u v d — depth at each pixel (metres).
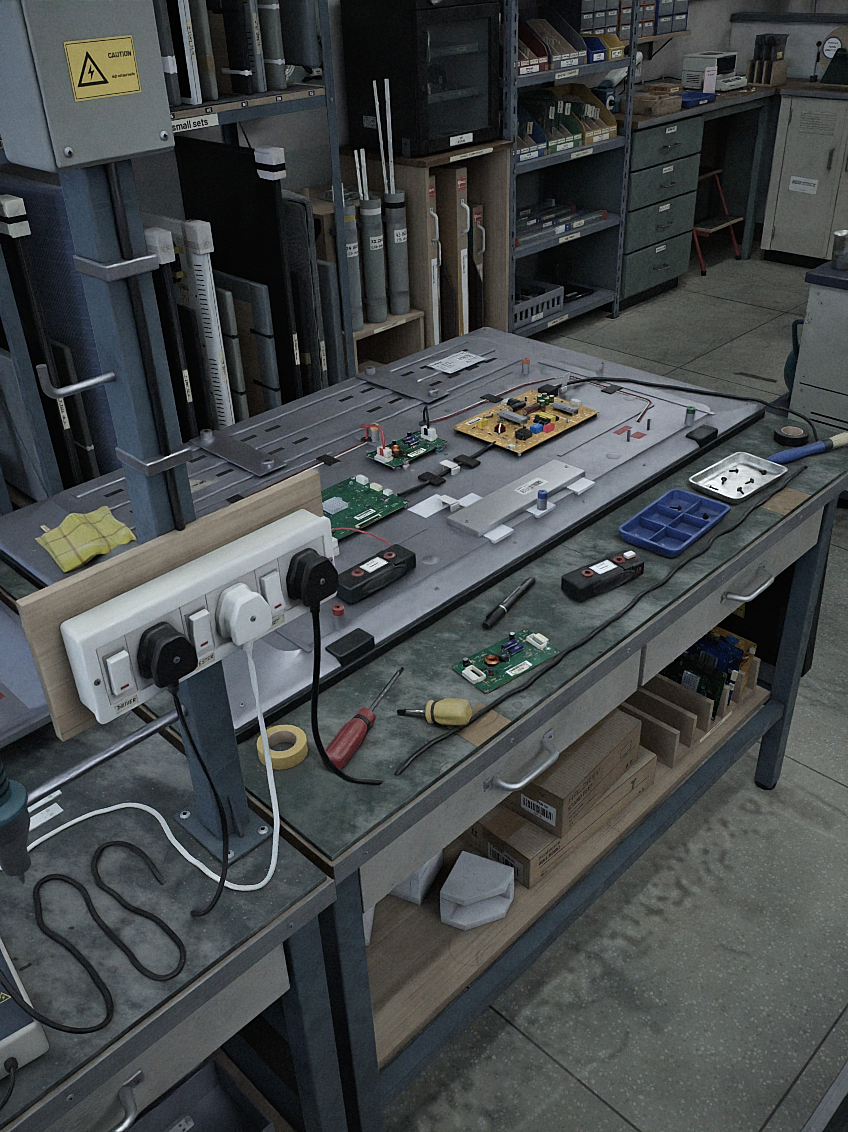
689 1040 1.678
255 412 3.538
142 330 0.766
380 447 1.688
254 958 0.971
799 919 1.871
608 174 4.509
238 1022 1.039
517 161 3.947
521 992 1.765
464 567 1.443
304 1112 1.257
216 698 0.974
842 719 2.331
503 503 1.545
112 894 1.004
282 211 3.097
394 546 1.412
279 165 3.017
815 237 5.166
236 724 1.183
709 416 1.828
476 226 4.002
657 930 1.863
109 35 0.658
